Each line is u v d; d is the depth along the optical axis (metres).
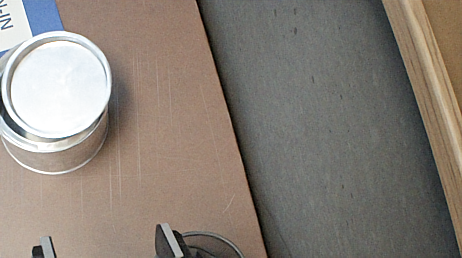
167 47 0.725
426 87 0.306
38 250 0.473
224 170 0.704
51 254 0.463
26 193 0.697
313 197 0.581
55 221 0.692
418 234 0.401
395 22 0.320
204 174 0.703
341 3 0.433
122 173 0.702
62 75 0.630
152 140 0.708
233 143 0.709
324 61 0.488
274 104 0.630
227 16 0.712
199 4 0.818
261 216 0.767
